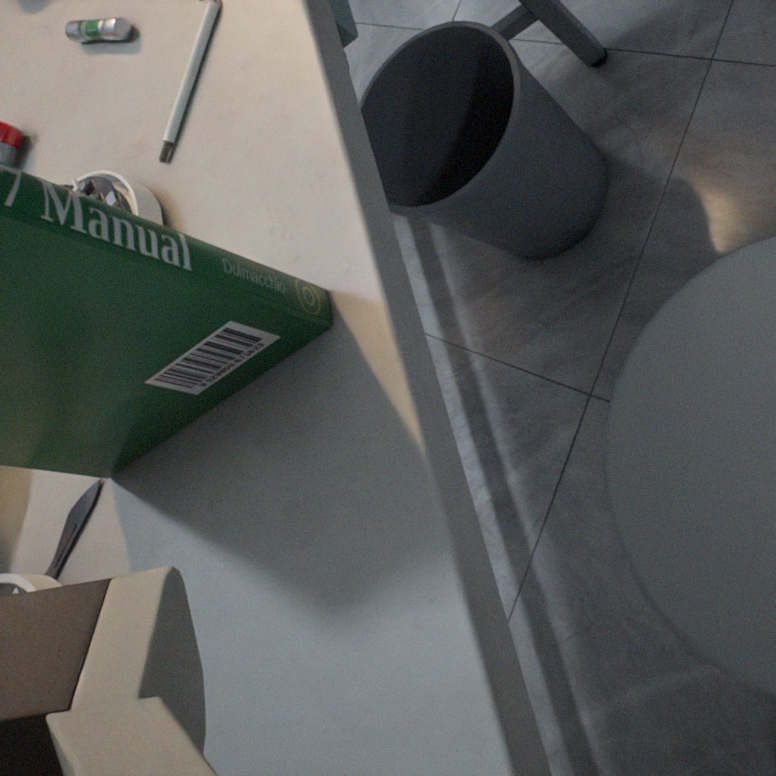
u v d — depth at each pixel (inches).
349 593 14.44
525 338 50.03
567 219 47.43
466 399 50.96
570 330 48.67
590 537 44.85
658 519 24.90
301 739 14.16
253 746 14.61
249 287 14.76
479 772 12.48
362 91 62.44
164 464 17.56
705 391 25.25
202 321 14.81
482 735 12.61
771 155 45.36
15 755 2.68
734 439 24.48
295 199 17.66
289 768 14.13
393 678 13.60
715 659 23.11
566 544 45.42
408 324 15.94
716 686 39.88
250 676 15.03
